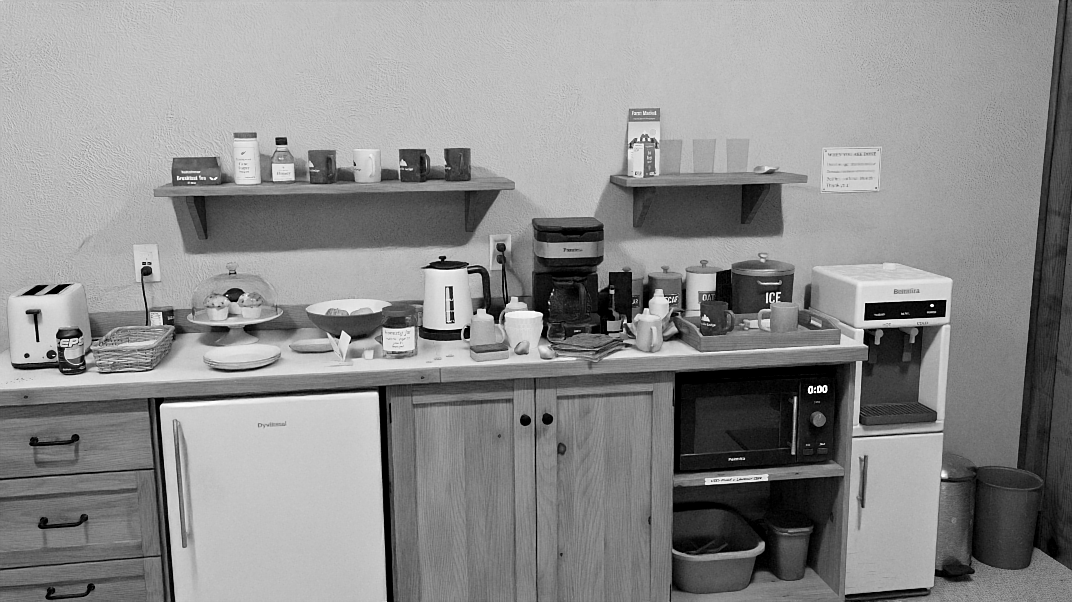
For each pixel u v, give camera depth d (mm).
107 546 2611
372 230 3140
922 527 3204
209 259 3076
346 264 3147
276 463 2615
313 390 2659
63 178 2965
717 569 3017
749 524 3536
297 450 2617
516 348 2760
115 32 2914
